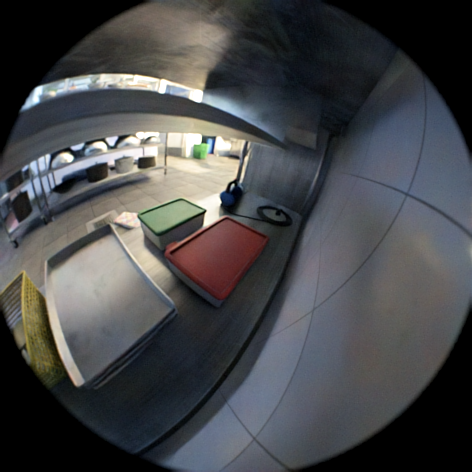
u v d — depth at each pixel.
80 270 0.218
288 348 0.156
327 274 0.197
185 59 0.158
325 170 0.783
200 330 0.269
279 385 0.094
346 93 0.161
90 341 0.111
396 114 0.050
